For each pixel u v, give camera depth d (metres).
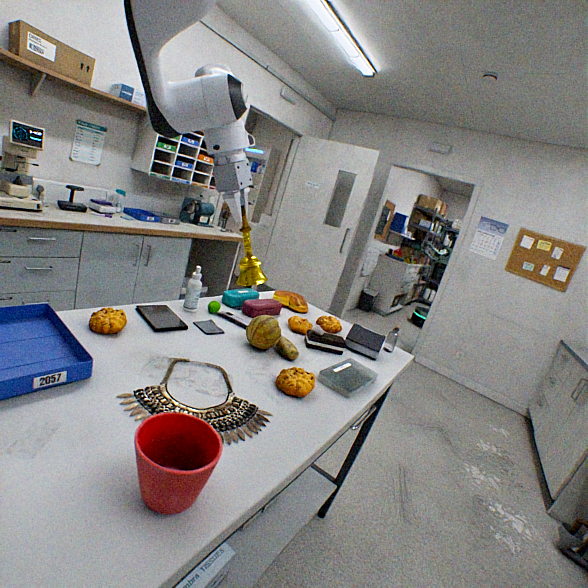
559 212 2.808
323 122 4.028
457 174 3.343
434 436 2.289
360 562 1.214
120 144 2.221
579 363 2.161
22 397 0.463
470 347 3.358
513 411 3.066
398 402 2.667
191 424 0.429
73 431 0.440
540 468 2.201
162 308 0.932
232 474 0.465
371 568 1.200
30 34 1.442
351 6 1.893
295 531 1.065
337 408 0.725
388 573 1.196
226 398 0.646
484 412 2.879
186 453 0.434
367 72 2.670
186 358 0.743
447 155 3.398
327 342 1.001
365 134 3.943
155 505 0.359
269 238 4.174
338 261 3.656
